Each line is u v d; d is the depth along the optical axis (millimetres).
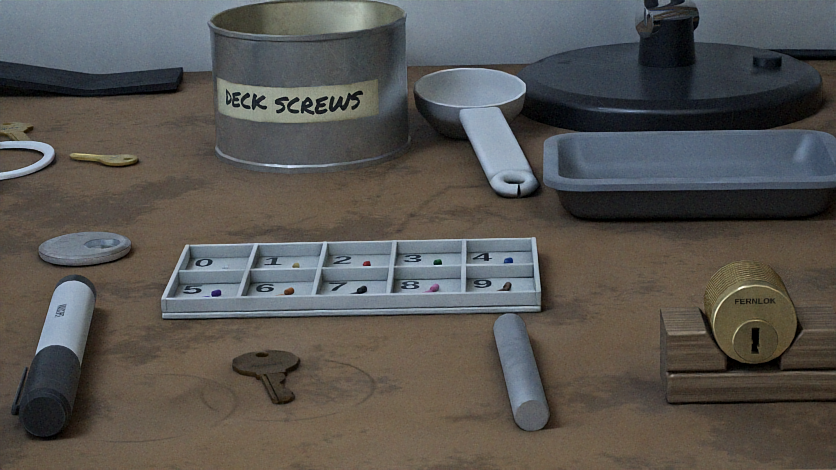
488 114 1063
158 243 930
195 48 1278
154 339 807
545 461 680
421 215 960
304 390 749
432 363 772
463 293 822
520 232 930
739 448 686
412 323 816
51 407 706
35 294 865
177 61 1280
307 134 1034
